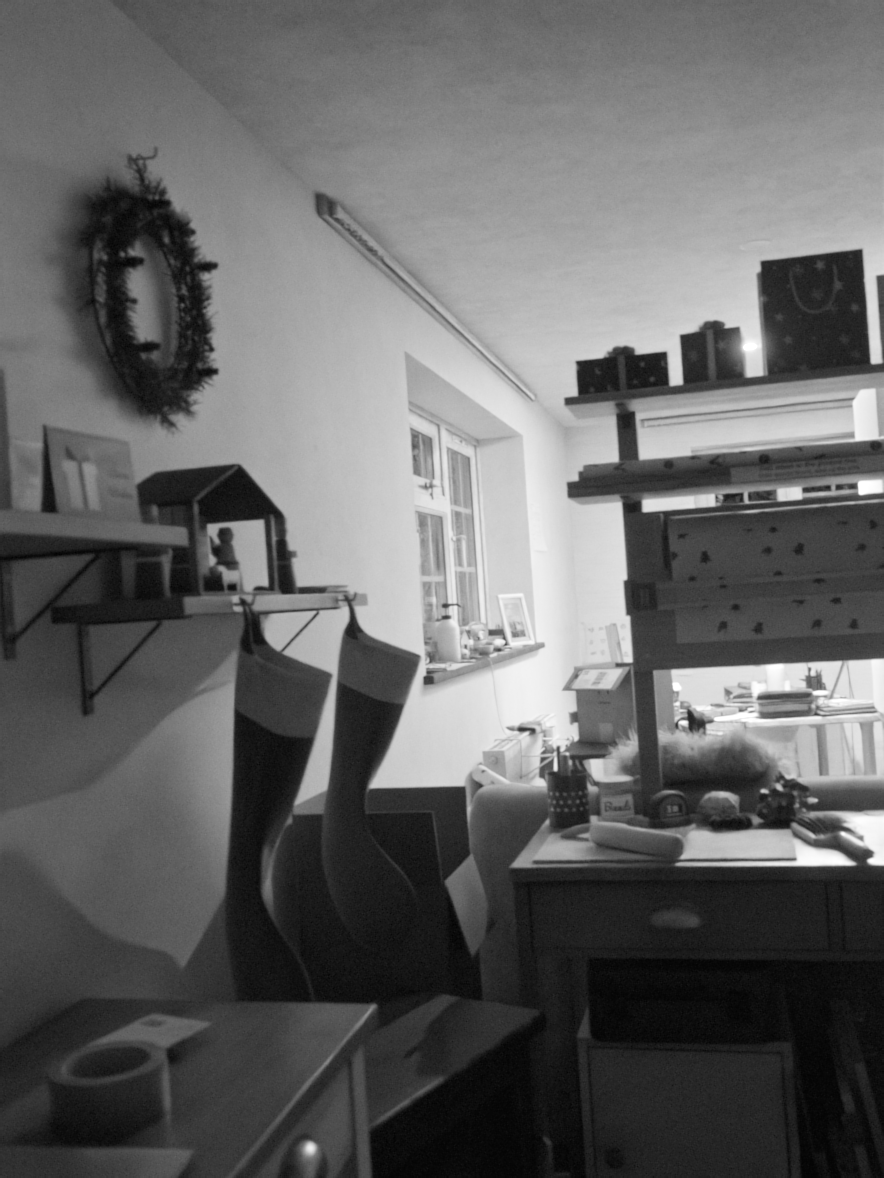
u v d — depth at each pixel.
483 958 2.424
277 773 1.470
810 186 2.673
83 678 1.486
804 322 2.124
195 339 1.830
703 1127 1.985
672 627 2.252
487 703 3.861
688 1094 1.991
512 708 4.277
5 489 1.130
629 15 1.824
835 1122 1.921
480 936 2.066
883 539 2.059
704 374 2.141
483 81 2.022
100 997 1.481
